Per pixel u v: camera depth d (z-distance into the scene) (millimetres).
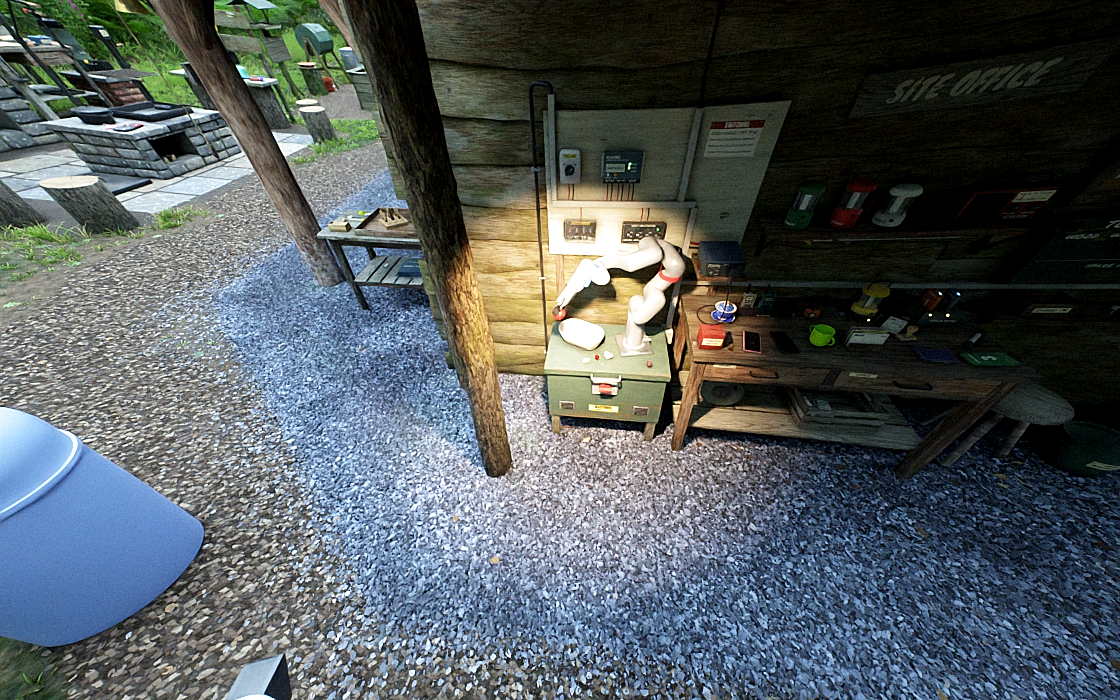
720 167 1829
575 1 1578
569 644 1803
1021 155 1798
